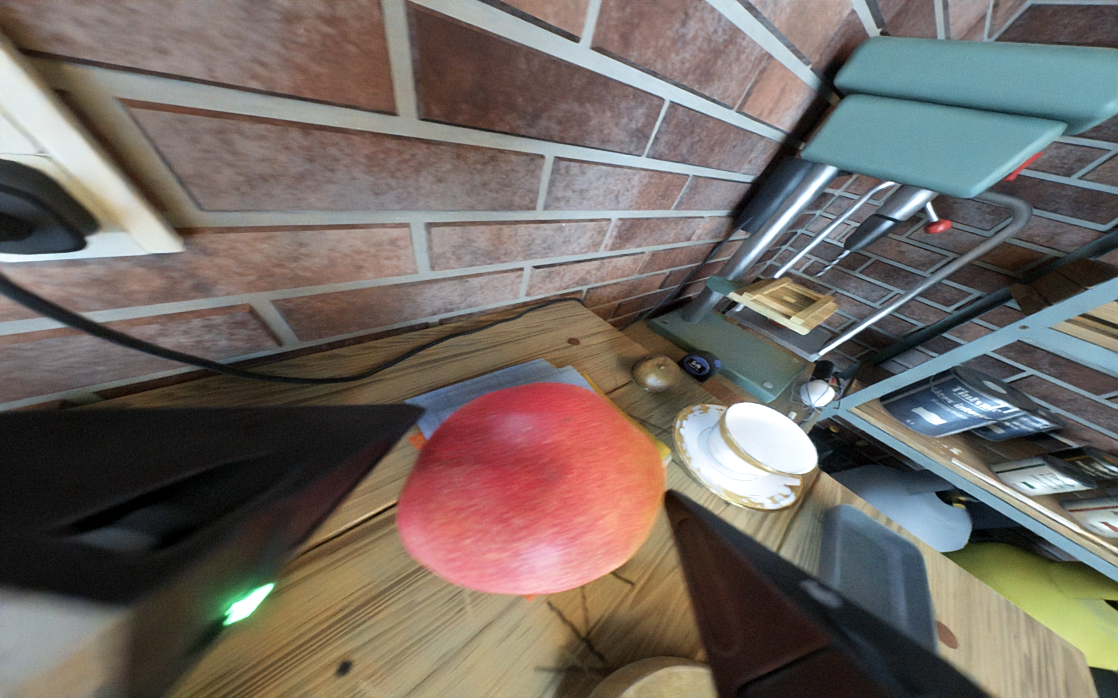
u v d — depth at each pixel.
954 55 0.317
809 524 0.258
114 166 0.142
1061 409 0.791
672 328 0.701
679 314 0.763
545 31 0.206
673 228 0.510
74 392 0.215
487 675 0.155
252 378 0.193
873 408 0.815
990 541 1.007
